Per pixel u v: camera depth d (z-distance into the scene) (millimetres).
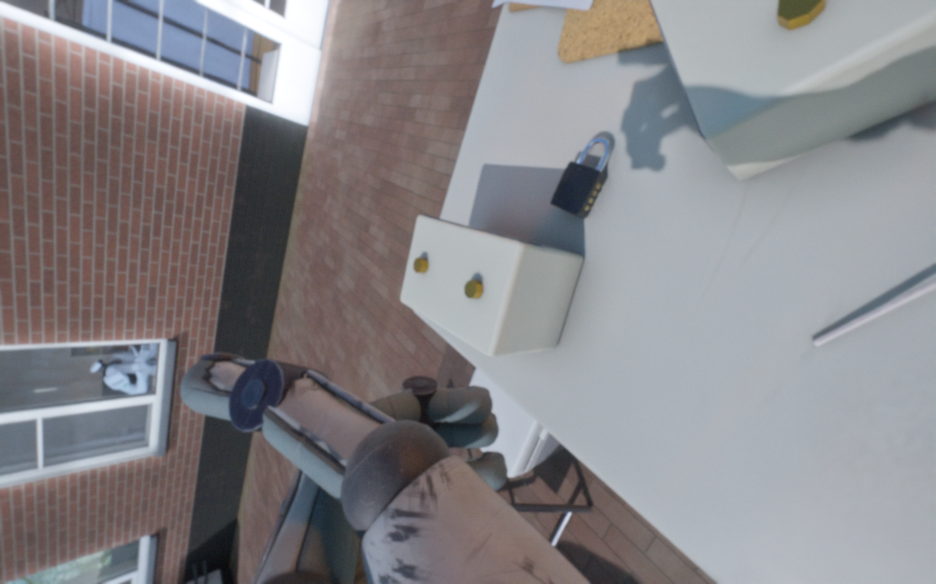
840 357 230
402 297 412
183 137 2724
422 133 1870
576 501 1131
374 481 61
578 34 379
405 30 2047
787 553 244
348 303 2436
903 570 208
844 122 207
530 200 422
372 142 2285
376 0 2338
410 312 1874
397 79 2088
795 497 243
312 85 3136
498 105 469
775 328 254
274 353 3690
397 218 2015
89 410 3117
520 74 443
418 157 1887
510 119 452
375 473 61
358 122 2454
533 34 431
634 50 339
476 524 54
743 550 262
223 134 2869
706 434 282
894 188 217
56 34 2180
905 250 213
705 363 285
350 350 2380
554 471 1195
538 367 403
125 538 3748
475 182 495
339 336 2520
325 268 2772
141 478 3594
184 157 2776
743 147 213
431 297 371
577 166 355
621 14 345
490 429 136
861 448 222
